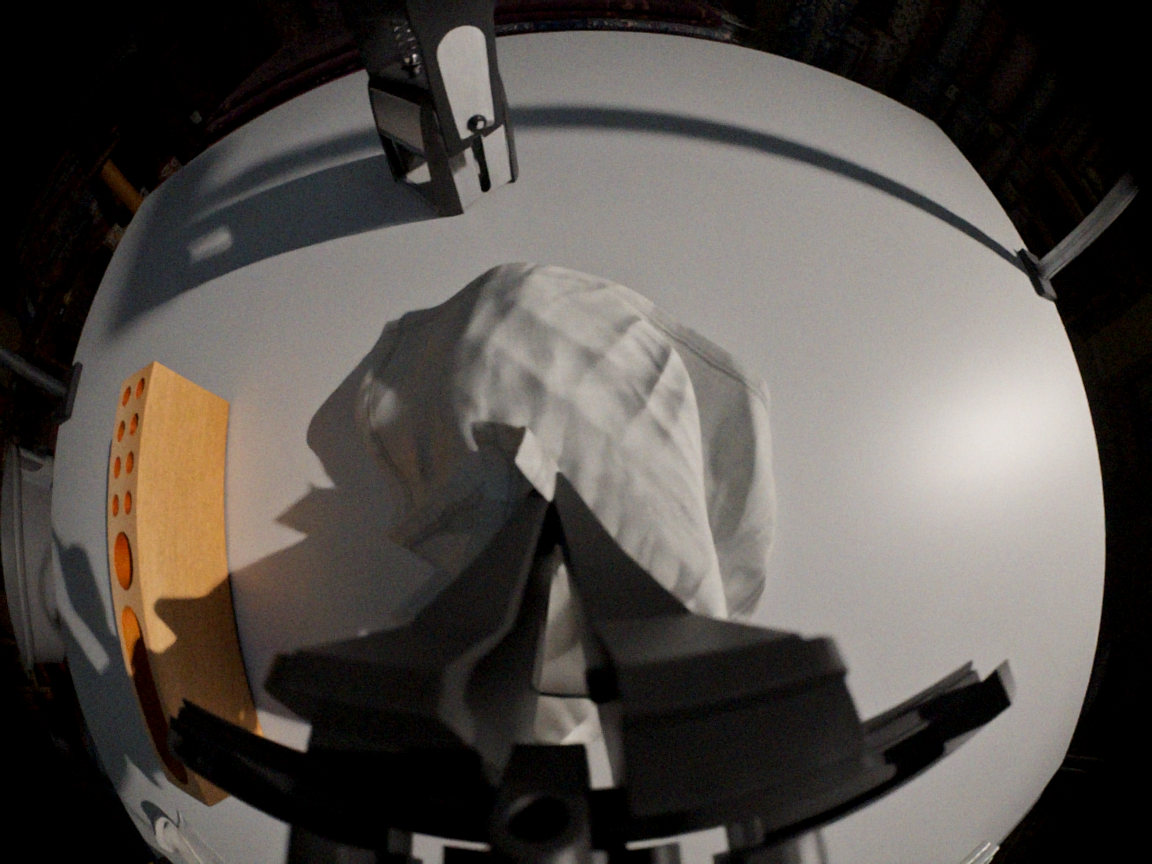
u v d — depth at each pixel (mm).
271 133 229
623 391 119
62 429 152
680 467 123
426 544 124
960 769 102
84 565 124
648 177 192
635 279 173
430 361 128
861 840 98
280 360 163
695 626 51
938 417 159
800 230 186
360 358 163
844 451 154
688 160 198
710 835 110
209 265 184
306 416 156
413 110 124
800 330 168
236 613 132
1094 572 124
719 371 158
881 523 146
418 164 192
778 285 175
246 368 162
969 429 158
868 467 152
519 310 124
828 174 204
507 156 171
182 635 92
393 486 145
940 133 272
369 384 141
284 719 120
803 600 139
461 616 61
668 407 121
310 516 145
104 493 141
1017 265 207
